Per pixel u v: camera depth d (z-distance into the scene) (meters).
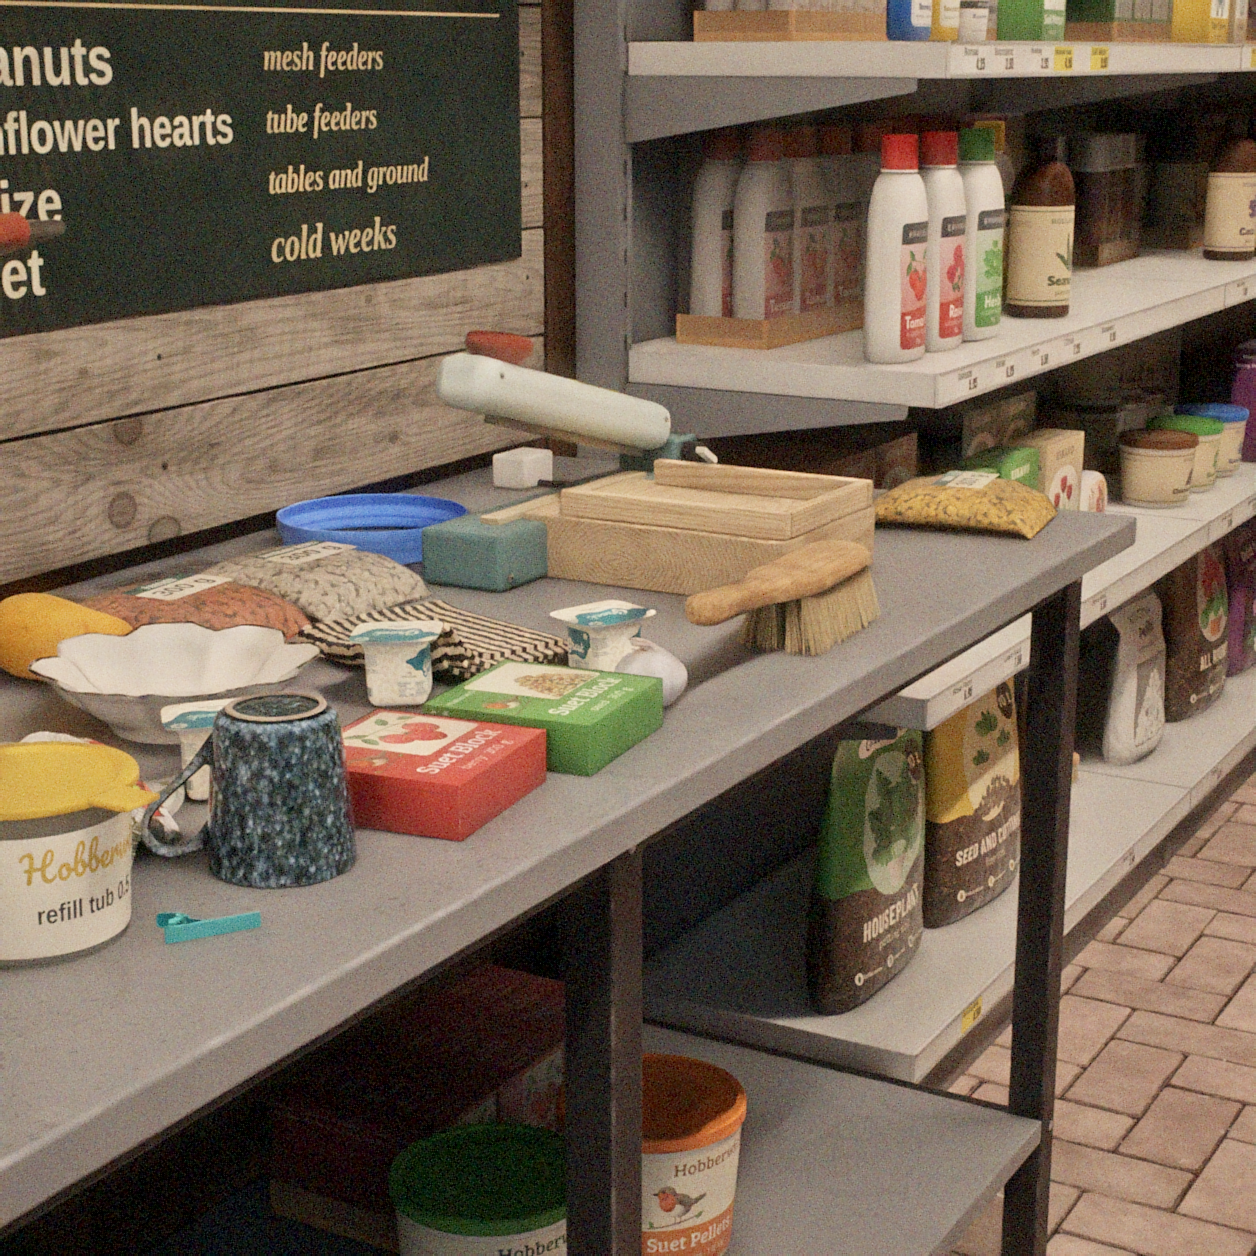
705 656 1.695
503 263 2.421
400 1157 1.939
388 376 2.265
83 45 1.823
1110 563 3.168
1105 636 4.464
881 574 1.962
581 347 2.605
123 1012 1.066
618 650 1.603
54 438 1.865
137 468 1.958
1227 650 4.050
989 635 2.019
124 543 1.956
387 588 1.836
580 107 2.534
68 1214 2.040
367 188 2.179
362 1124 2.064
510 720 1.424
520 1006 2.307
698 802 1.441
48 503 1.869
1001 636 2.771
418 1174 1.914
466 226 2.335
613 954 1.452
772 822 3.181
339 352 2.187
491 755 1.343
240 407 2.069
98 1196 2.073
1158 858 3.580
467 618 1.741
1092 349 2.847
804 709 1.568
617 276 2.559
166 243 1.939
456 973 2.567
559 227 2.554
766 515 1.833
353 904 1.201
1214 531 3.486
